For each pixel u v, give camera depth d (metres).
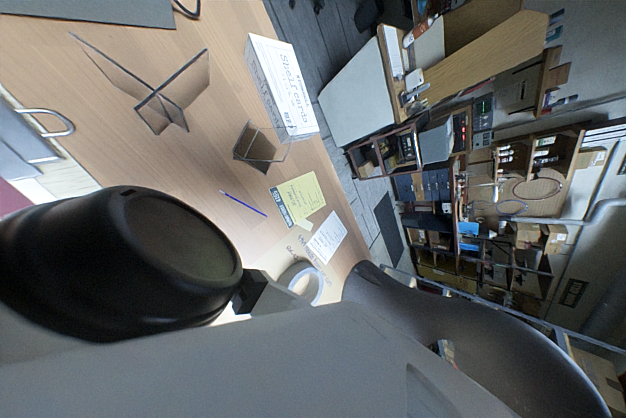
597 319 2.121
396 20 1.781
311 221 0.379
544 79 1.343
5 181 0.133
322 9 1.455
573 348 1.111
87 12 0.152
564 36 1.288
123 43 0.177
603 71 1.270
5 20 0.133
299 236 0.355
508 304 2.933
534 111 1.566
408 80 1.062
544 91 1.376
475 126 1.605
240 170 0.265
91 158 0.164
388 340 0.065
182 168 0.214
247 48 0.244
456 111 1.604
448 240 2.752
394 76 0.957
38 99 0.144
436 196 2.203
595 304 2.230
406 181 2.373
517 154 1.844
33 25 0.142
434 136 1.056
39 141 0.139
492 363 0.247
